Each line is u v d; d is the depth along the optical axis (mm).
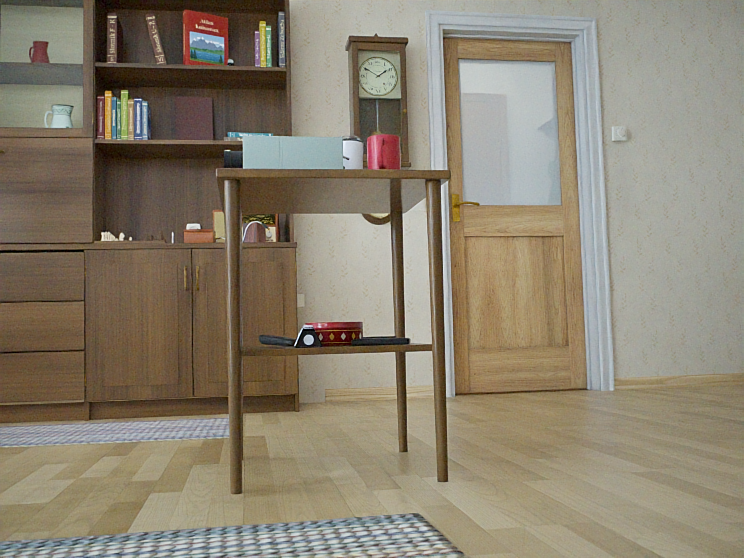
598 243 4115
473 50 4204
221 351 3323
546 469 1863
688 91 4287
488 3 4137
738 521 1324
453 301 4078
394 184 1825
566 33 4196
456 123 4156
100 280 3266
